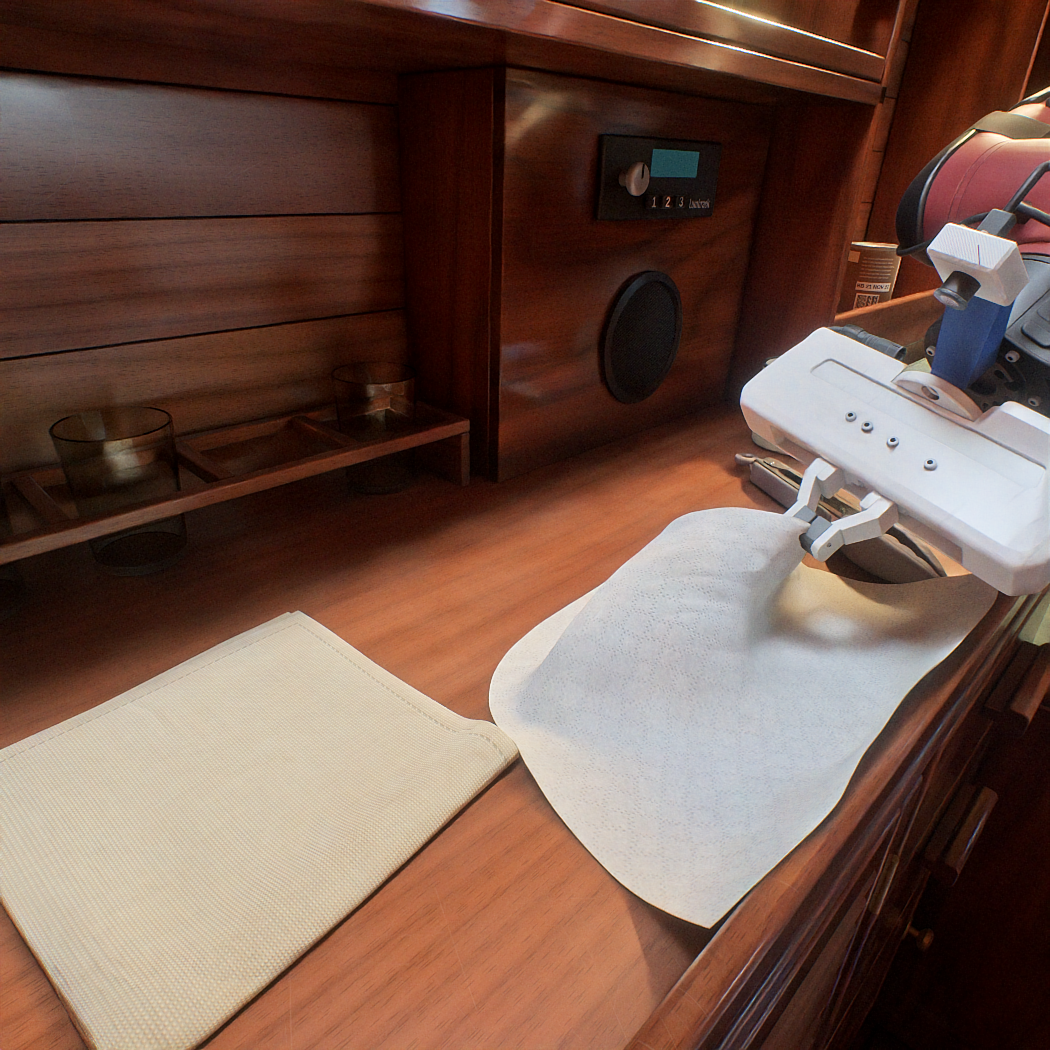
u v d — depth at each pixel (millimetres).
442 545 556
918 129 1266
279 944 263
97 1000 243
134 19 389
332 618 463
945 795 601
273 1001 252
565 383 686
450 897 290
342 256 623
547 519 603
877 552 521
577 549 557
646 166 619
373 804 321
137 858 297
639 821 326
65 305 490
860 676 425
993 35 1157
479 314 615
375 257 647
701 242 766
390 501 624
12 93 434
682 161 682
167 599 477
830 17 718
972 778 814
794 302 829
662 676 386
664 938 278
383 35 411
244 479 501
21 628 443
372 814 313
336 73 567
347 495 633
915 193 497
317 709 380
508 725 376
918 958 997
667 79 565
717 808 332
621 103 611
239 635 439
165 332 542
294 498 624
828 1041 615
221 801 324
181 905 278
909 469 386
